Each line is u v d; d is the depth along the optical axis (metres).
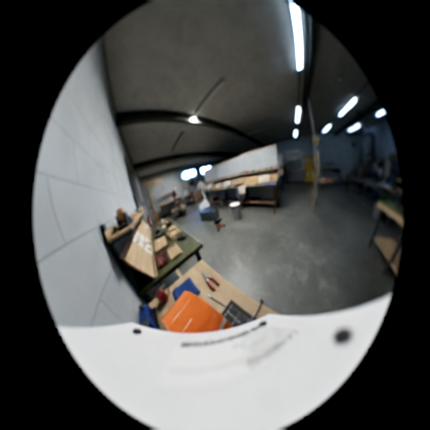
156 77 0.684
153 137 2.205
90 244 0.181
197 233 2.980
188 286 0.477
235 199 4.521
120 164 1.014
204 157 7.082
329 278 0.623
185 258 0.724
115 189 0.665
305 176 5.009
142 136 1.863
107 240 0.307
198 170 8.800
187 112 1.853
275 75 0.917
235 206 2.902
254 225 2.491
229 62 0.772
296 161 5.418
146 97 0.918
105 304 0.143
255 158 3.154
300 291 0.755
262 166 3.072
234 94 1.567
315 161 1.653
